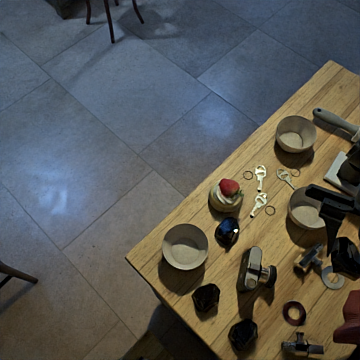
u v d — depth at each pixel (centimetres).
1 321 141.4
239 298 69.4
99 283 148.1
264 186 80.6
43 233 158.2
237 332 64.7
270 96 193.9
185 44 212.5
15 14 225.3
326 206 41.8
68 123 186.0
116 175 171.7
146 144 179.8
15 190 168.1
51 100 193.1
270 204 78.6
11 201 165.5
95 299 145.1
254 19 222.5
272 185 80.7
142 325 140.5
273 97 193.6
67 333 139.3
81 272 150.2
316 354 62.5
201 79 199.7
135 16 224.1
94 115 188.4
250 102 192.0
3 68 204.1
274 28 218.7
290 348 63.3
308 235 75.2
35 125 185.5
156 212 162.7
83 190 168.0
